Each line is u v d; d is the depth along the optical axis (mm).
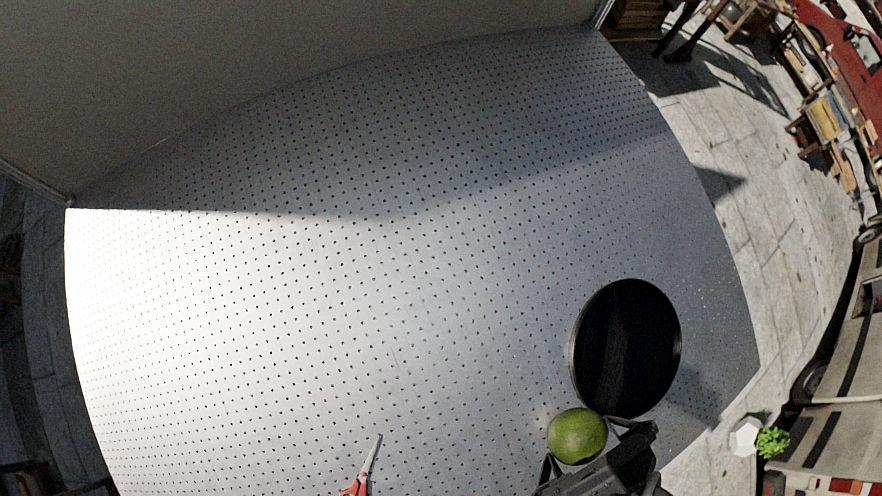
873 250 1081
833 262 1558
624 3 1561
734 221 1600
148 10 406
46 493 710
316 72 799
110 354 579
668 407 595
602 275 681
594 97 824
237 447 550
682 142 1742
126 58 467
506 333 643
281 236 684
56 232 1427
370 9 667
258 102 782
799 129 1780
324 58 764
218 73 653
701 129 1795
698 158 1716
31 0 187
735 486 1065
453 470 560
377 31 742
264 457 549
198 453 536
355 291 658
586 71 852
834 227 1681
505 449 574
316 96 788
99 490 967
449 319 648
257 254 671
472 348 633
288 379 602
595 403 594
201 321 624
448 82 810
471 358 627
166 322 617
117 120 591
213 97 713
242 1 510
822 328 1365
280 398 590
